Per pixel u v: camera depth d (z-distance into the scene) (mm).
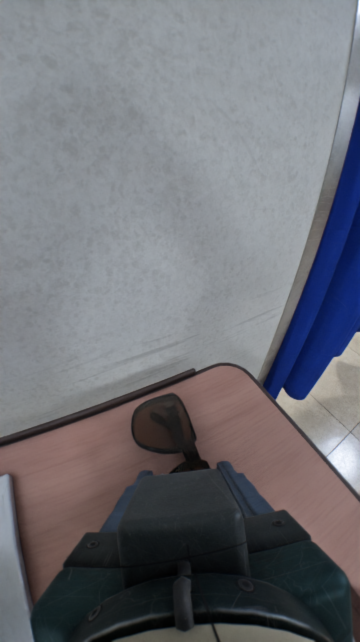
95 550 54
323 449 824
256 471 177
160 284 239
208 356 376
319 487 161
